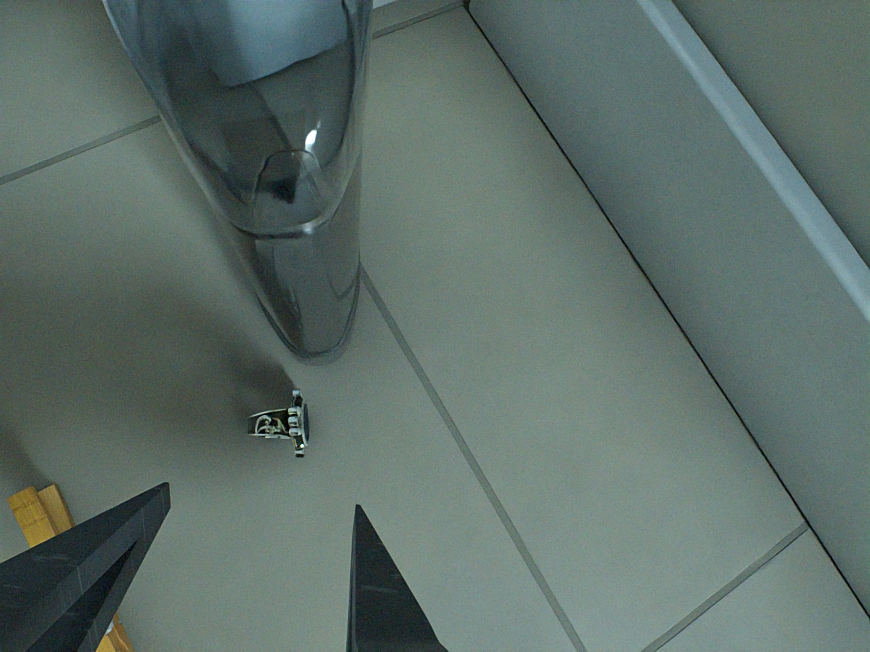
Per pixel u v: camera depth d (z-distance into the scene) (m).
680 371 0.258
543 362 0.250
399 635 0.126
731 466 0.251
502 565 0.227
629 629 0.227
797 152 0.184
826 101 0.168
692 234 0.227
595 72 0.231
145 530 0.164
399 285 0.250
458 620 0.219
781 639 0.235
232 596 0.211
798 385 0.215
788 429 0.231
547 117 0.275
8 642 0.113
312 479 0.225
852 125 0.165
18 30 0.255
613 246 0.270
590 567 0.231
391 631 0.127
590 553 0.233
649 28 0.197
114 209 0.241
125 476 0.216
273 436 0.225
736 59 0.187
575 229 0.269
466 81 0.281
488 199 0.266
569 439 0.243
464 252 0.258
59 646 0.139
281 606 0.212
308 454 0.227
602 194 0.266
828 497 0.229
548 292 0.259
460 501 0.231
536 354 0.251
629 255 0.270
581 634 0.224
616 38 0.213
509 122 0.279
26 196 0.237
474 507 0.231
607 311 0.261
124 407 0.222
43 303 0.227
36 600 0.121
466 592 0.222
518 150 0.275
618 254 0.269
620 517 0.238
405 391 0.239
